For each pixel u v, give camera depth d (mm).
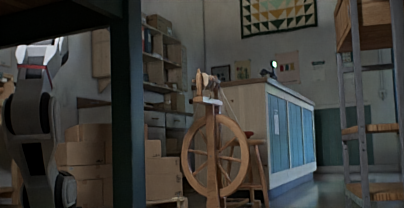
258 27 7267
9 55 3634
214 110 2513
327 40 6813
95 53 4671
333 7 6803
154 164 2906
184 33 6988
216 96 2522
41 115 1500
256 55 7315
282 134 4057
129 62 1066
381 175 5703
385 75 6413
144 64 5718
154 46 5741
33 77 1636
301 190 4291
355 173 6304
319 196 3726
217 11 7684
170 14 6557
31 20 1249
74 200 1839
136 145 1068
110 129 2809
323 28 6852
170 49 6308
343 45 1785
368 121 6470
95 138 2749
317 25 6854
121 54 1077
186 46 7028
